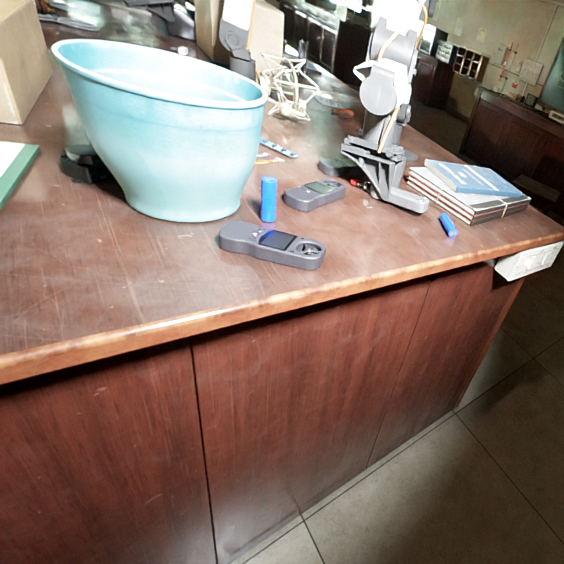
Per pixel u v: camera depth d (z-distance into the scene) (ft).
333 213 1.909
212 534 2.270
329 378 2.141
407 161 3.100
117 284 1.091
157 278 1.161
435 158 3.490
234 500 2.210
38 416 1.120
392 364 2.612
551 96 19.028
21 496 1.236
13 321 0.899
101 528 1.582
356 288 1.538
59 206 1.268
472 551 3.327
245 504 2.332
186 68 1.482
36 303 0.956
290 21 21.426
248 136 1.371
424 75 22.789
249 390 1.719
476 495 3.764
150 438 1.476
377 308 2.058
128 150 1.166
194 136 1.204
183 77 1.493
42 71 1.924
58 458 1.248
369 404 2.742
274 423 2.022
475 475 3.940
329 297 1.454
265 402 1.856
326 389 2.191
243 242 1.372
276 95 3.291
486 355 5.610
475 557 3.295
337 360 2.088
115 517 1.601
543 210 7.276
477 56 21.487
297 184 2.037
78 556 1.585
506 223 2.703
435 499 3.588
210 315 1.133
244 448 1.965
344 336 1.996
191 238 1.370
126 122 1.111
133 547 1.808
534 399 5.195
